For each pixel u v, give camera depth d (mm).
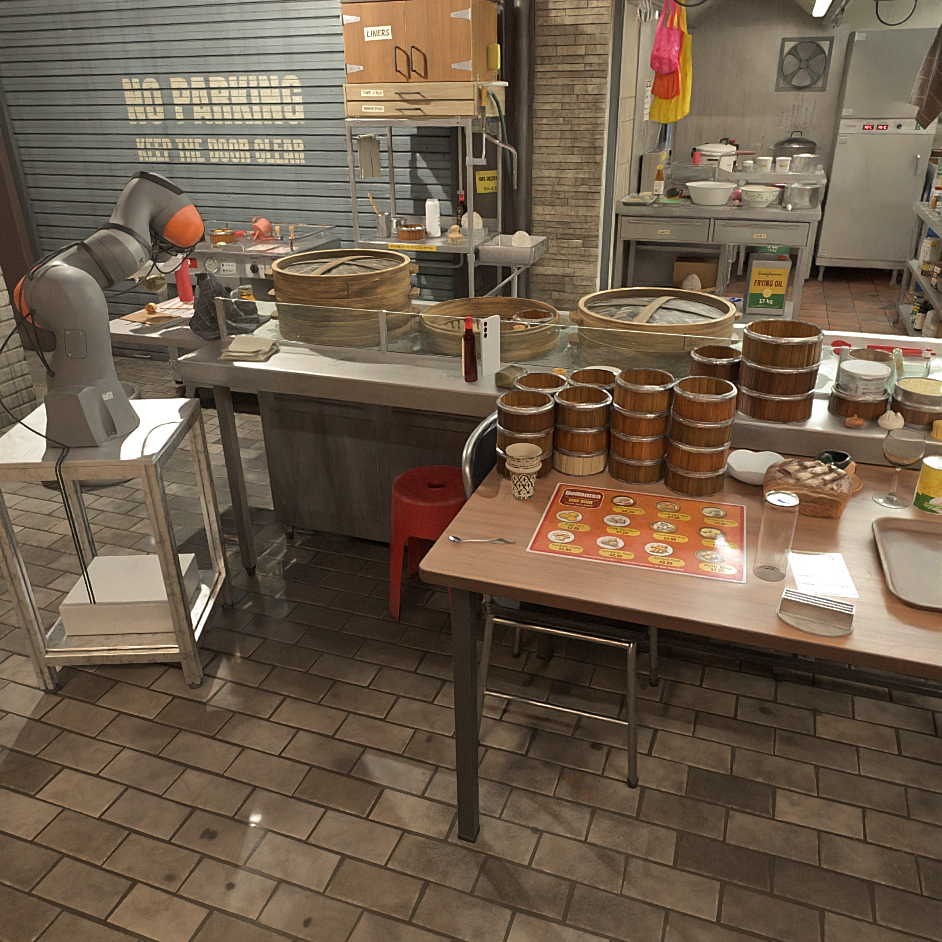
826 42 6773
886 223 6537
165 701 2314
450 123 3415
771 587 1438
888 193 6445
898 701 2269
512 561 1529
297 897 1749
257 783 2036
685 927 1673
